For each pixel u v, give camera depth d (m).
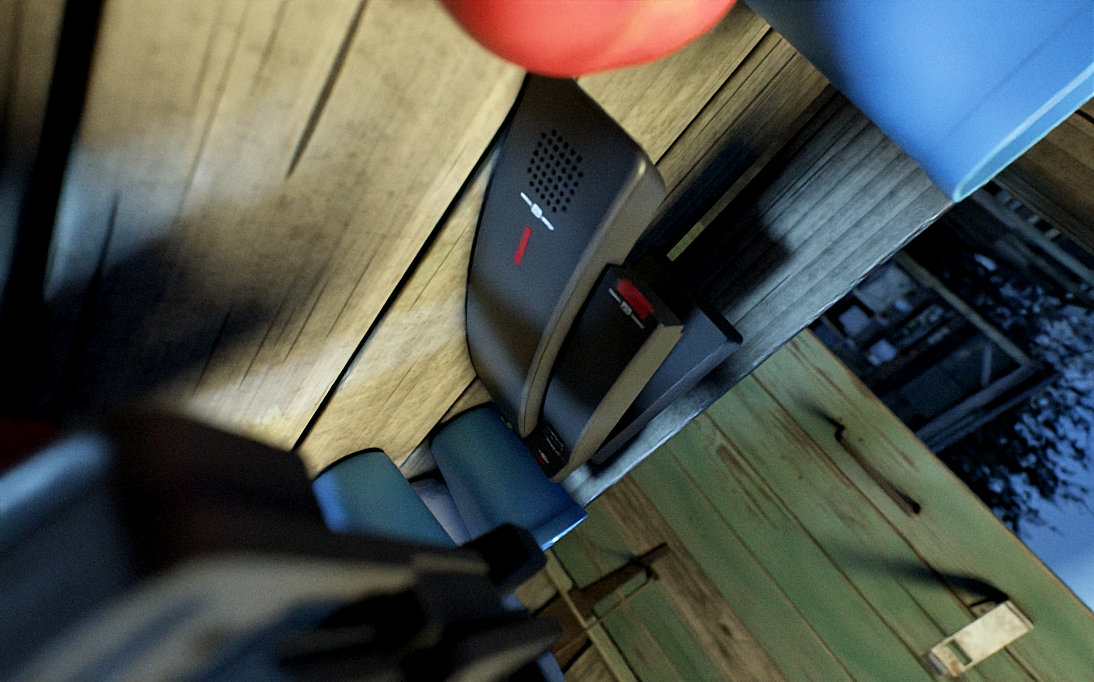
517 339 0.202
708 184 0.291
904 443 0.828
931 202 0.274
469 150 0.160
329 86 0.118
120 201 0.110
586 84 0.168
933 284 5.174
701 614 1.148
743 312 0.332
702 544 1.112
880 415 0.843
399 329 0.217
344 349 0.204
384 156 0.142
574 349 0.193
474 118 0.151
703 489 1.085
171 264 0.129
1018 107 0.108
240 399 0.189
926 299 7.078
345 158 0.135
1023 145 0.152
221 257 0.136
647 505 1.190
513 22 0.076
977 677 0.824
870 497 0.876
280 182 0.129
